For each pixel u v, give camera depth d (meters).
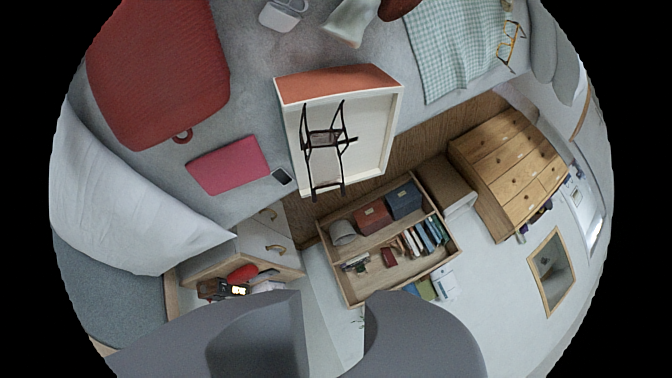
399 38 0.271
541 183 1.077
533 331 0.866
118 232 0.232
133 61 0.113
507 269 1.291
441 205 1.492
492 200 1.283
